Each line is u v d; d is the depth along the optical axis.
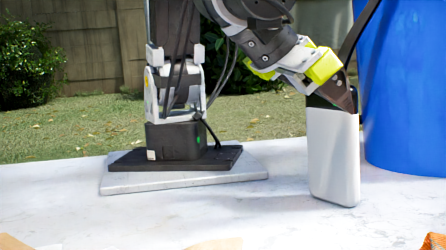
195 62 0.746
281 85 8.074
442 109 0.653
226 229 0.546
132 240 0.532
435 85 0.650
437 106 0.655
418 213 0.556
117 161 0.789
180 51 0.735
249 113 6.166
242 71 7.880
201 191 0.682
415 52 0.652
